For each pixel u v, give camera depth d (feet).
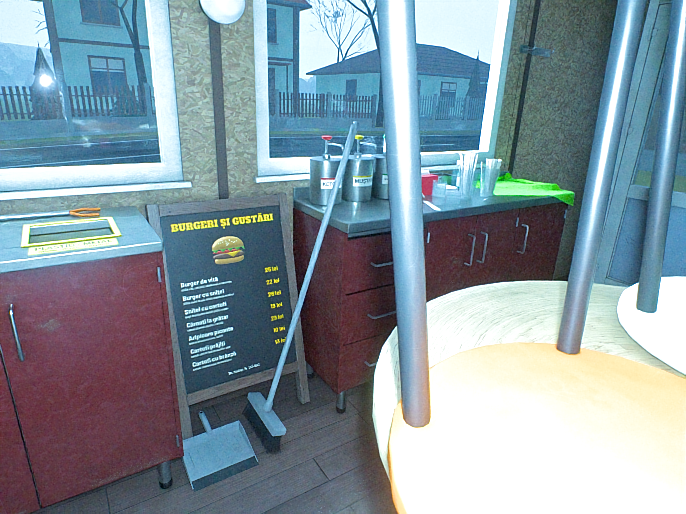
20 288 3.600
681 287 2.058
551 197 7.288
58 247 3.748
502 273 7.327
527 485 0.950
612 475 0.985
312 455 5.673
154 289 4.197
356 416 6.402
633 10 1.236
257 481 5.258
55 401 4.017
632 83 9.920
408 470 0.980
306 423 6.223
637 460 1.030
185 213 5.494
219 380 5.878
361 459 5.643
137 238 4.063
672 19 1.485
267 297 6.172
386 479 5.361
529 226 7.338
